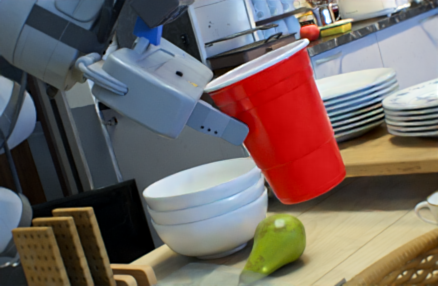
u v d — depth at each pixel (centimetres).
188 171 103.5
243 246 96.0
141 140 252.8
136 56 60.3
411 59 293.3
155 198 91.8
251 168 99.4
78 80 63.9
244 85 60.4
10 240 107.1
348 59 263.5
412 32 295.7
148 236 258.8
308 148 61.9
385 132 109.5
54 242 76.3
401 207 95.0
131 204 257.4
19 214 109.4
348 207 100.9
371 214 95.5
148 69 57.6
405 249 62.4
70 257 79.3
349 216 97.0
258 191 93.4
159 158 249.6
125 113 55.8
